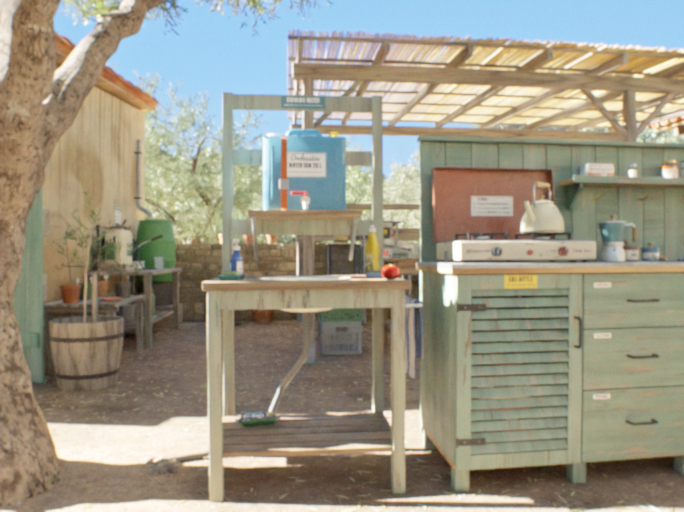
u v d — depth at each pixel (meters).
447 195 2.456
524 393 2.010
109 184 5.912
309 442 2.053
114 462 2.305
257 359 4.644
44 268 4.285
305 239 4.449
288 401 3.307
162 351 5.020
